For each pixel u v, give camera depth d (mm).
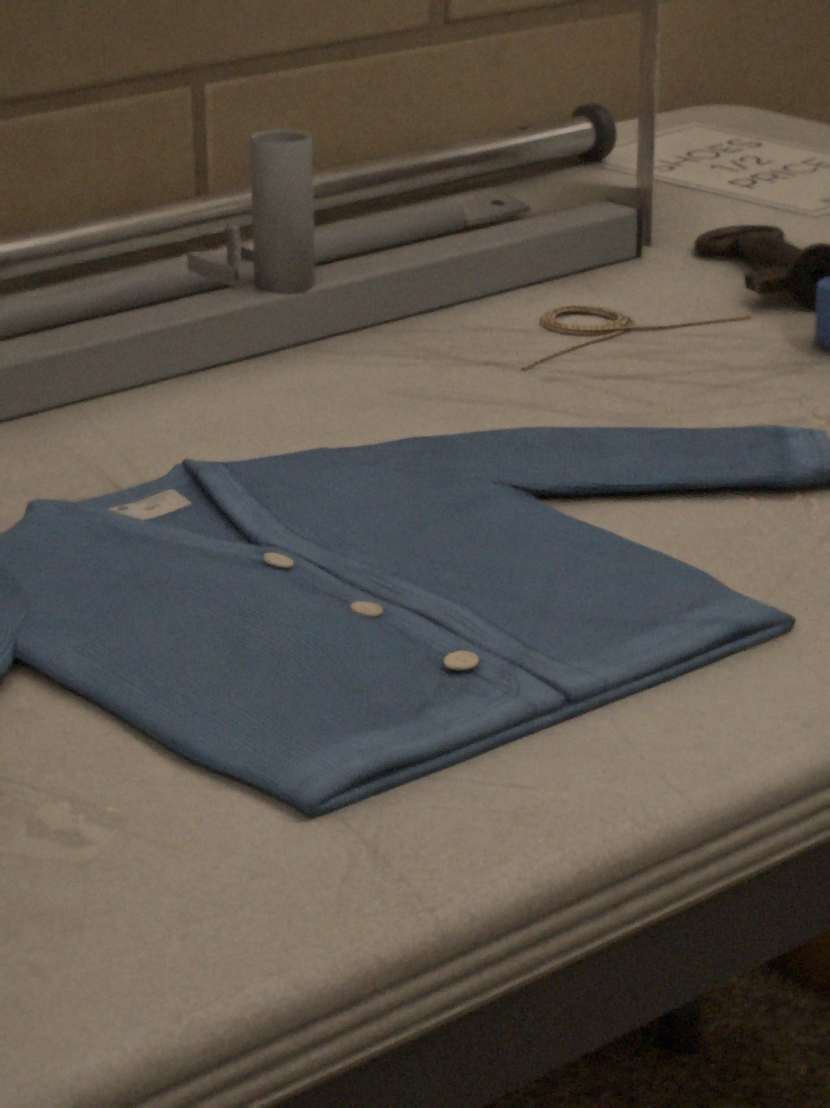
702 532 1125
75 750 935
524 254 1456
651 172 1530
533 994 936
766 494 1167
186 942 812
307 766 900
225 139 1667
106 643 995
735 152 1752
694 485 1160
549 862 860
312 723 930
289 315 1357
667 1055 2062
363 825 882
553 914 862
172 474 1179
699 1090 2017
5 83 1547
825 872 1034
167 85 1626
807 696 974
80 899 837
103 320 1311
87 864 858
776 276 1419
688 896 908
